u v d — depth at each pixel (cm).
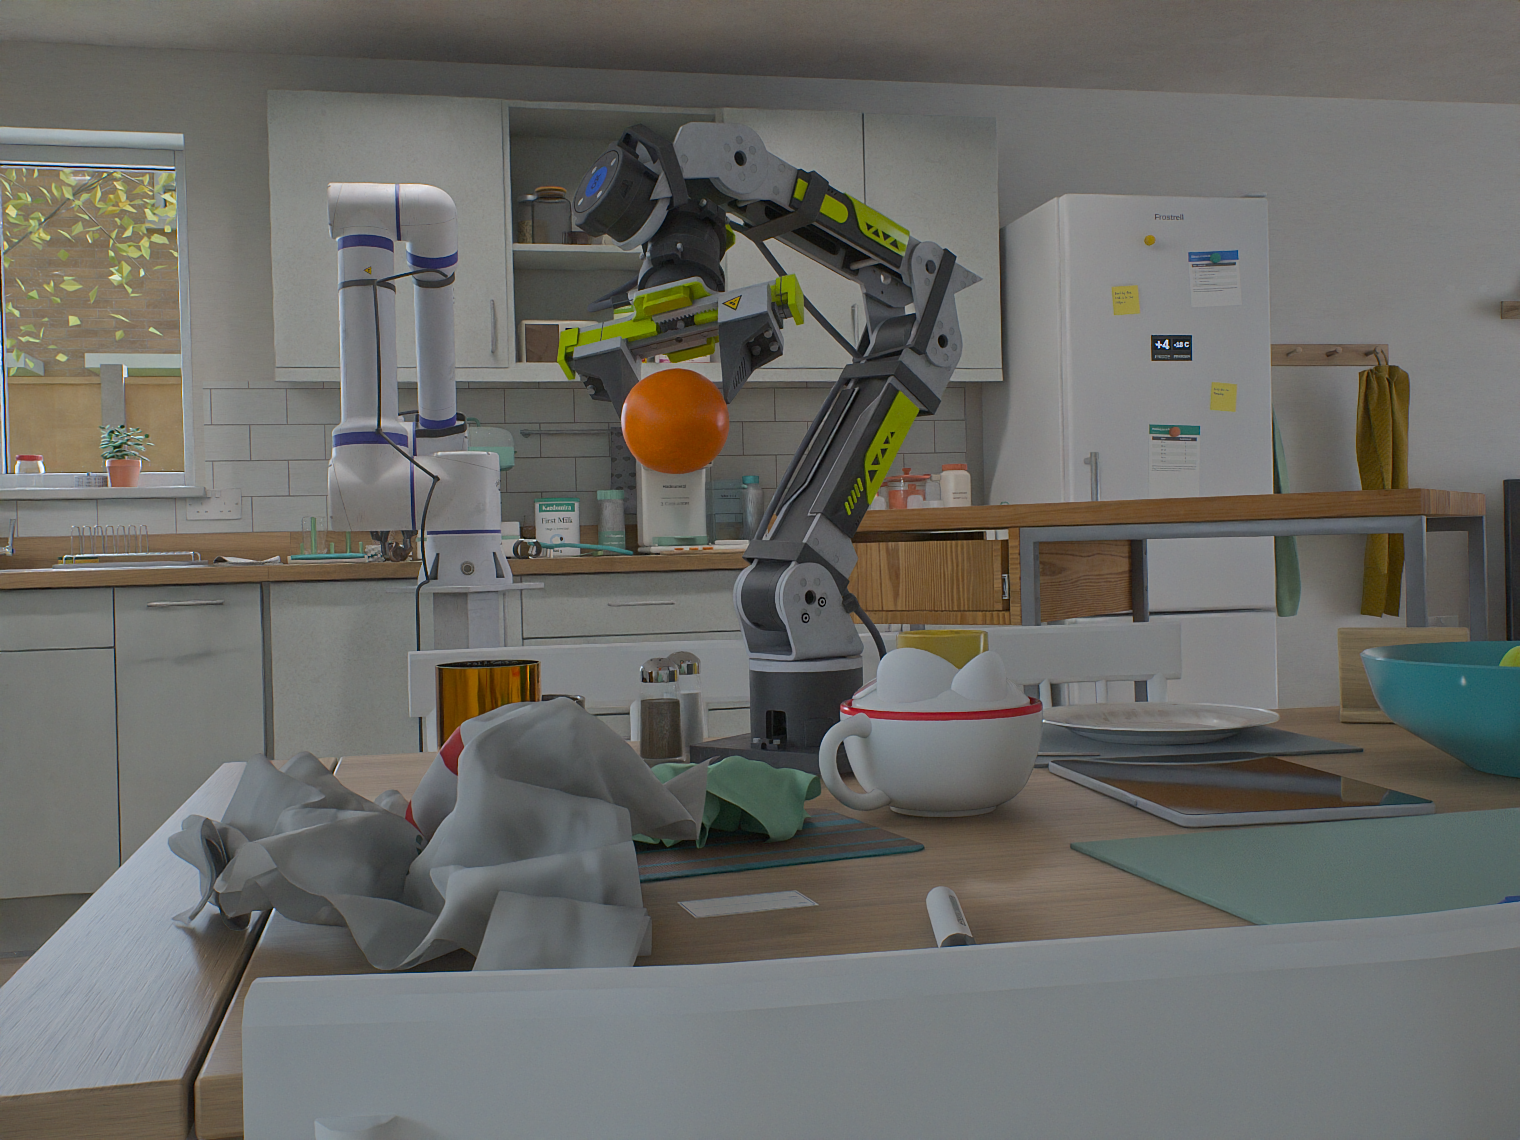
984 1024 36.7
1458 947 39.1
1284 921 68.9
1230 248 410.2
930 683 96.6
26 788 353.2
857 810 101.7
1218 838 87.9
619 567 379.5
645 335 111.5
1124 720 139.6
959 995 36.6
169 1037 57.3
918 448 460.6
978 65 445.8
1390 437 479.3
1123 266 403.7
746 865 84.5
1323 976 38.3
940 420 462.0
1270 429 413.0
